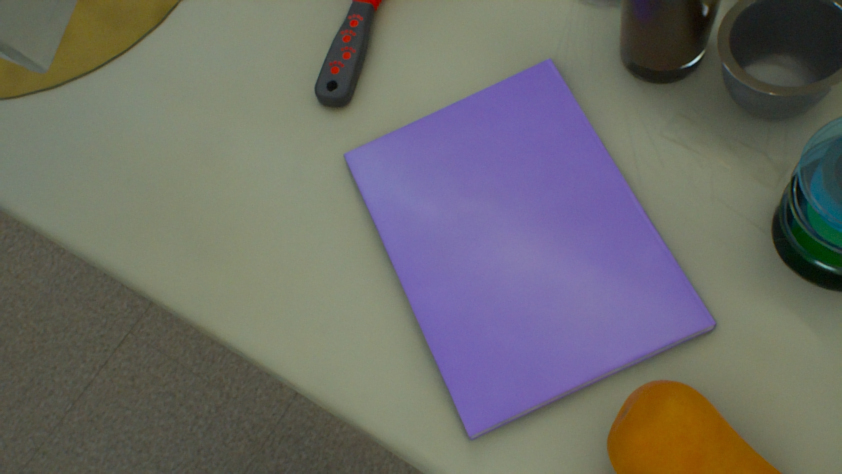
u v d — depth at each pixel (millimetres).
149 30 754
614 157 639
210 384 1417
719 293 587
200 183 687
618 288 588
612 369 567
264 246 655
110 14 759
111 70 745
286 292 637
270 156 687
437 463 572
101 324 1492
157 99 726
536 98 658
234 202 675
